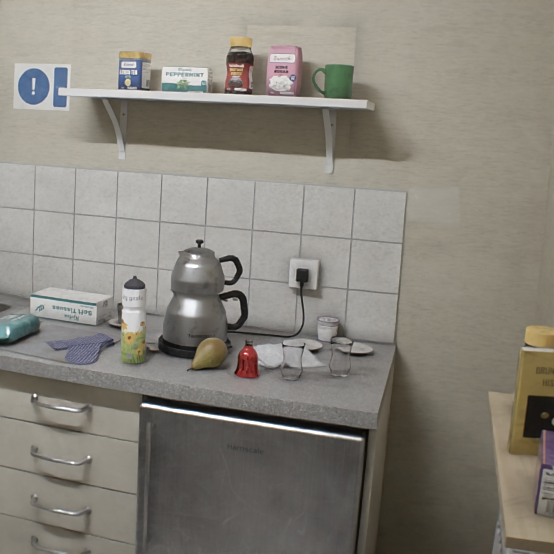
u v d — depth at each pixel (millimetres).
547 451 1077
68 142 2557
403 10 2215
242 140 2388
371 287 2308
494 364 2231
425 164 2238
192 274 2076
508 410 1464
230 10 2361
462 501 2293
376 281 2302
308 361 2089
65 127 2555
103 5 2478
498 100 2163
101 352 2087
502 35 2143
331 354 2180
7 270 2661
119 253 2532
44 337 2181
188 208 2450
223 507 1866
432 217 2246
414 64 2220
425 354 2287
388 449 2344
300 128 2333
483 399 2249
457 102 2196
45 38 2548
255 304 2416
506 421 1405
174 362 2037
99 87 2508
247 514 1850
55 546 2065
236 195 2401
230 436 1843
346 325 2340
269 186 2369
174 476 1896
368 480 1797
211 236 2436
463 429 2274
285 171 2358
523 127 2150
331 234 2328
